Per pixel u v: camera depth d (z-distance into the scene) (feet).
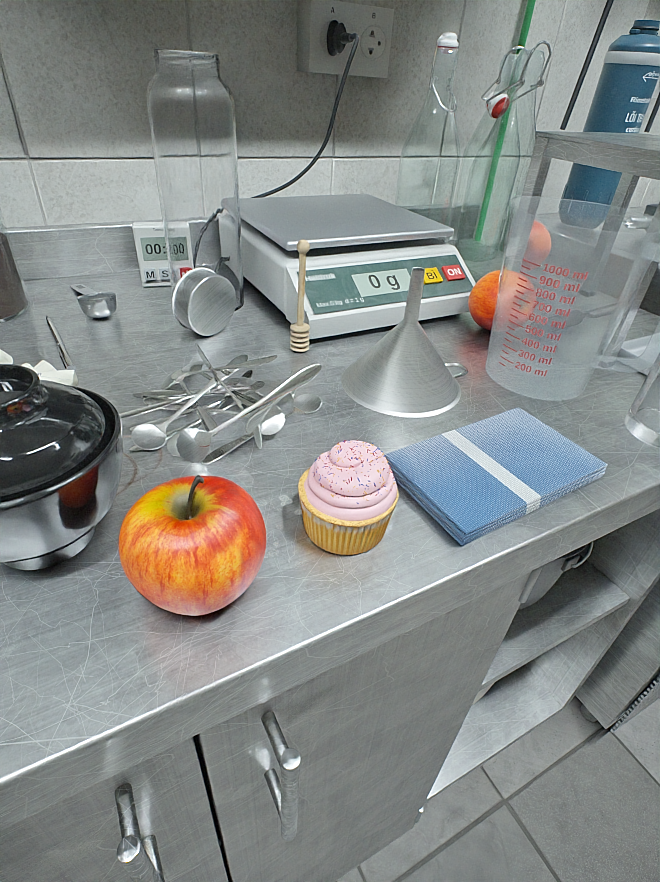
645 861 2.973
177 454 1.218
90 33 1.791
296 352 1.703
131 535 0.773
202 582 0.764
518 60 2.577
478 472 1.174
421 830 3.024
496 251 2.875
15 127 1.835
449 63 2.470
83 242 2.081
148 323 1.811
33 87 1.798
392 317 1.855
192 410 1.337
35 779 0.687
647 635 2.884
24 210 1.986
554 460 1.231
